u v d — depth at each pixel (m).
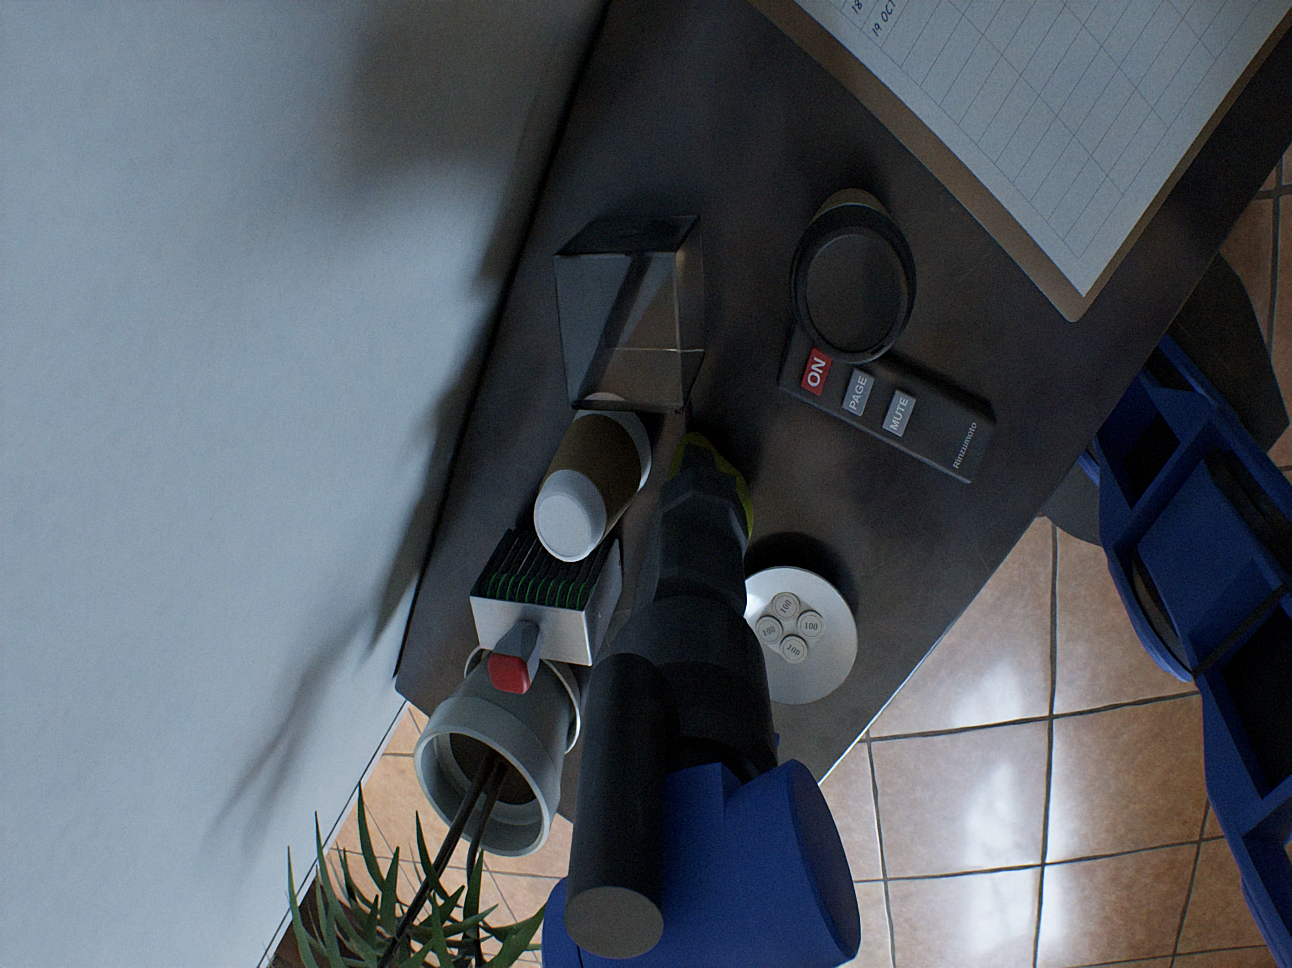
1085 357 0.422
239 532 0.268
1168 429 0.758
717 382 0.495
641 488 0.526
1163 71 0.338
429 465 0.528
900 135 0.397
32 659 0.161
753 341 0.477
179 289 0.172
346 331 0.295
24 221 0.113
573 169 0.457
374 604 0.534
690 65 0.413
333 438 0.330
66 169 0.118
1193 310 0.932
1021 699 1.497
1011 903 1.777
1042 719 1.507
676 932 0.238
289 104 0.185
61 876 0.209
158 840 0.284
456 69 0.281
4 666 0.151
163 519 0.208
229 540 0.262
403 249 0.316
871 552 0.520
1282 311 1.028
